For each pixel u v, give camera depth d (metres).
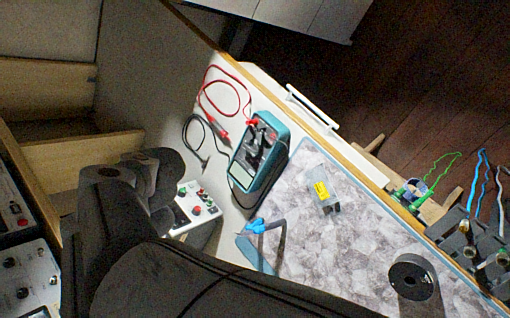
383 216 0.531
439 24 1.035
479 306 0.465
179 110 0.838
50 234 0.595
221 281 0.052
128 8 0.892
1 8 0.837
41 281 0.522
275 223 0.642
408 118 1.154
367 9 1.077
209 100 0.750
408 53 1.110
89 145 0.853
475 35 0.981
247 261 0.788
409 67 1.117
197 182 0.853
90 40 1.045
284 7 0.772
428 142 1.128
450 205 1.051
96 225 0.070
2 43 0.890
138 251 0.057
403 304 0.540
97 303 0.052
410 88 1.129
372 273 0.566
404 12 1.092
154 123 0.929
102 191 0.084
